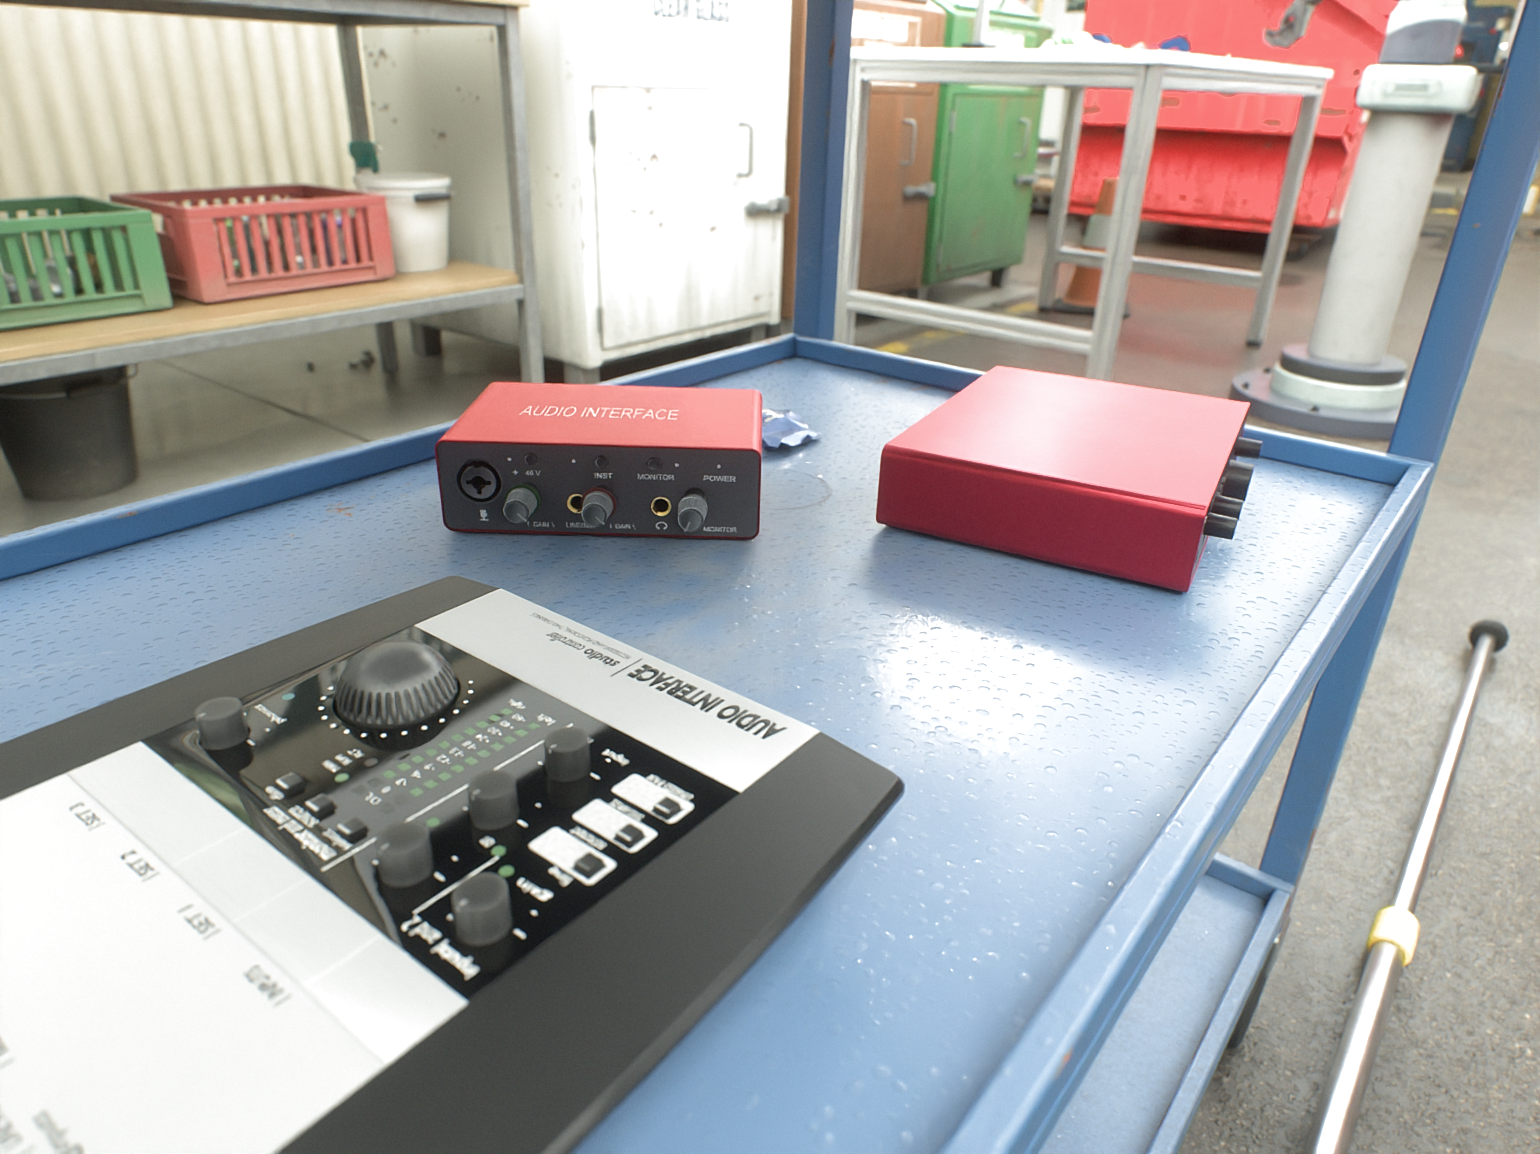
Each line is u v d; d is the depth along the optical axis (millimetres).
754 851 268
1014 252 4020
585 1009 221
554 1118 199
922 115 3235
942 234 3545
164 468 2006
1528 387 2911
